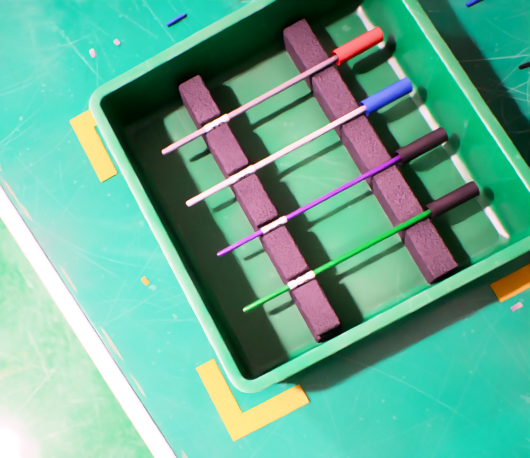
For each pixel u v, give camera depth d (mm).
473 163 396
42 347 1270
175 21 451
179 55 401
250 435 403
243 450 402
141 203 388
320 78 410
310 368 404
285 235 392
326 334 385
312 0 412
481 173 393
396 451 390
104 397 1238
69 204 443
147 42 453
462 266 396
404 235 394
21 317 1285
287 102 428
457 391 390
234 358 376
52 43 463
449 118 398
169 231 404
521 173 360
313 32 416
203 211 425
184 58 406
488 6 424
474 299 397
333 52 409
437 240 385
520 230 383
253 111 431
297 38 416
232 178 403
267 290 411
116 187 440
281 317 407
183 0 454
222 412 407
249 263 415
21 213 447
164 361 417
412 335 399
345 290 404
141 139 438
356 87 423
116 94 407
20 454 1243
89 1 464
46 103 457
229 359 367
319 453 396
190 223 425
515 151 362
